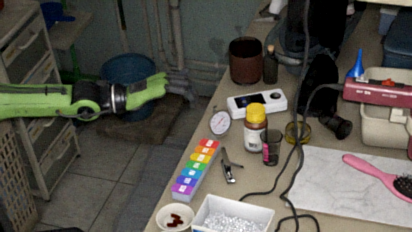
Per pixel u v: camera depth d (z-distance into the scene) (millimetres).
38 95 1302
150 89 1322
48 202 2600
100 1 2822
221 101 1567
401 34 1526
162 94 1322
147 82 1336
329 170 1374
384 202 1303
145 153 2780
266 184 1363
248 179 1375
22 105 1300
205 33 2781
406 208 1289
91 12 2881
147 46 2928
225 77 1635
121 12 2623
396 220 1268
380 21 1712
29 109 1308
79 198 2608
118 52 3005
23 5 2244
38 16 2252
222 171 1396
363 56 1673
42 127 2426
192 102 1356
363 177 1355
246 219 1149
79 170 2723
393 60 1505
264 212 1117
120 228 2475
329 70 1480
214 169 1401
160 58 2882
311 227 1274
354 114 1511
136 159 2756
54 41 2552
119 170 2713
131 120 2859
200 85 3004
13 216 2332
